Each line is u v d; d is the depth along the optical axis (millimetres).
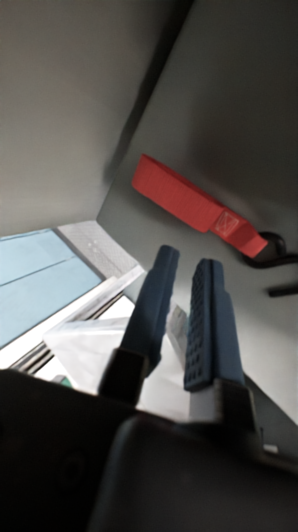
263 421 1373
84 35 103
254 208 142
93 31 105
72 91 120
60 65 105
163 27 134
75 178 181
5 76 92
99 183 216
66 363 494
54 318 967
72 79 115
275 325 176
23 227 178
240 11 104
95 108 141
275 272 155
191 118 135
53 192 173
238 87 117
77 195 202
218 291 67
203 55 118
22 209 161
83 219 249
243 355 209
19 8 80
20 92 101
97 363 401
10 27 82
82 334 373
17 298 945
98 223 223
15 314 895
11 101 101
